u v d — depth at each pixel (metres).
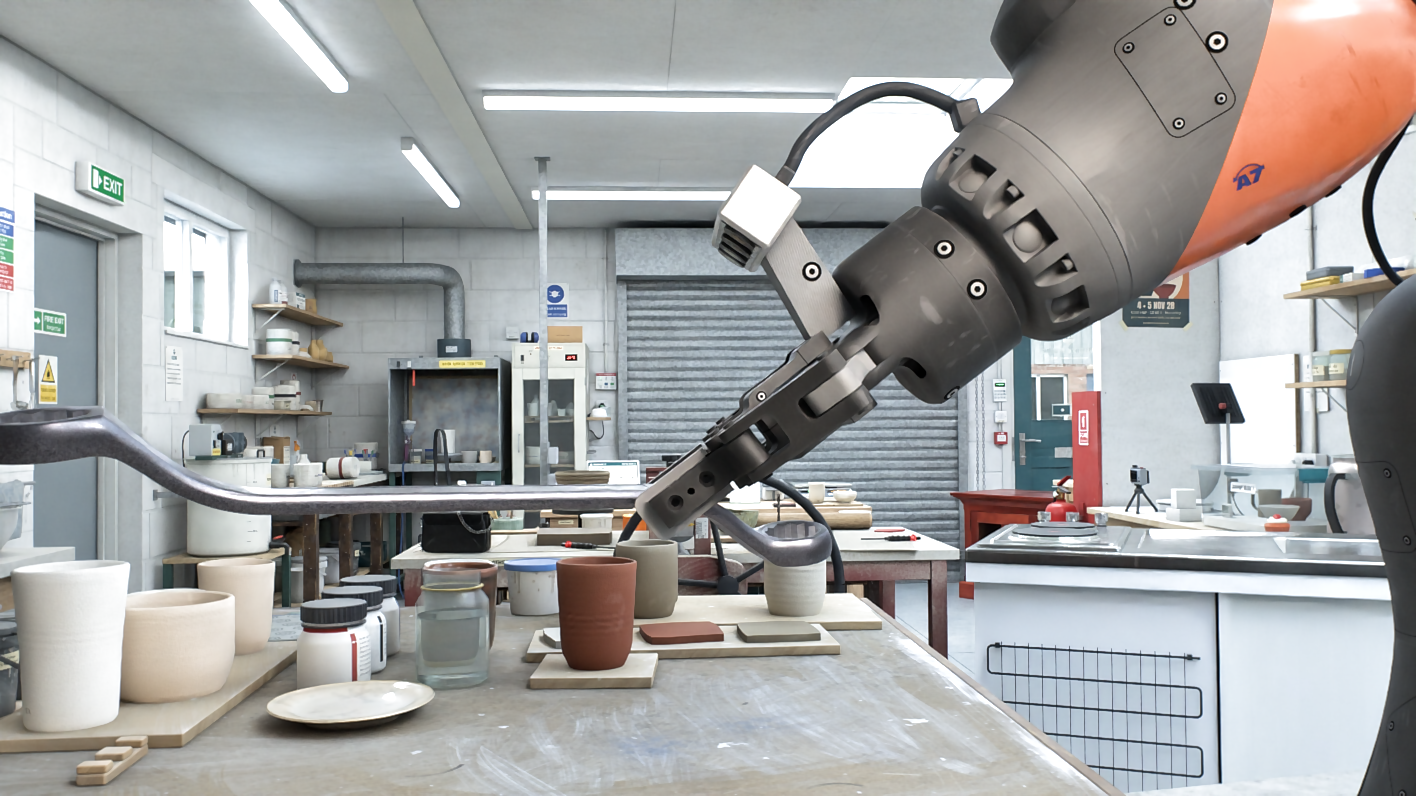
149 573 5.390
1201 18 0.444
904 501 8.441
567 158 6.167
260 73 4.632
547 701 1.129
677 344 8.347
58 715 0.984
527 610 1.630
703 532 2.809
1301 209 0.479
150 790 0.864
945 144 7.032
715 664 1.295
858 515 3.400
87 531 5.177
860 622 1.498
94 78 4.678
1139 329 5.000
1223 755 2.337
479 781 0.879
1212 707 2.361
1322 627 2.285
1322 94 0.447
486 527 2.881
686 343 8.351
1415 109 0.467
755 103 4.960
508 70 4.621
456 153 6.031
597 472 4.102
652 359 8.341
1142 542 2.679
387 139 5.722
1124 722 2.425
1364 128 0.457
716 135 5.700
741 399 0.515
